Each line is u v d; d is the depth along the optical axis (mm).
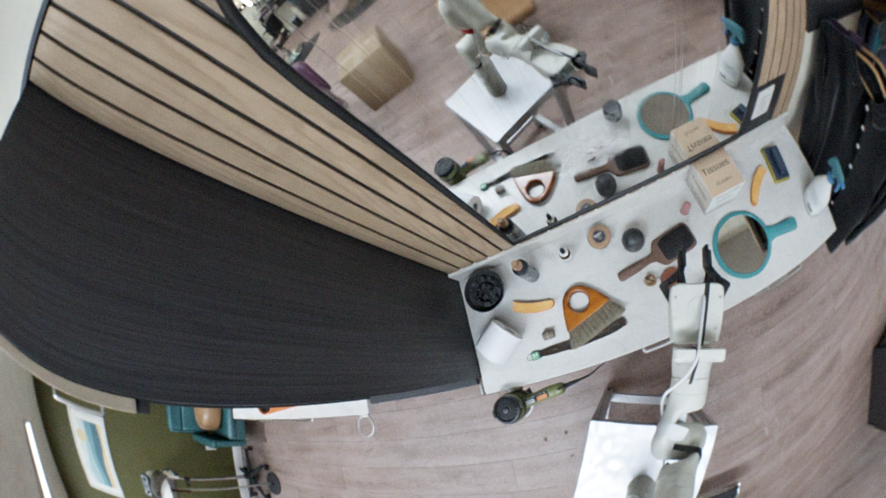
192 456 2202
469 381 958
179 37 252
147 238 325
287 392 418
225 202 462
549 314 898
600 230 855
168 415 2150
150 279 311
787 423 679
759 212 630
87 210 251
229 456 2562
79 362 178
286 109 385
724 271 658
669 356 1242
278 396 402
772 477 548
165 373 280
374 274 729
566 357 830
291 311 494
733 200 687
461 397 1741
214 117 356
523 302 953
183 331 326
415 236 766
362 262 710
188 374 306
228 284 414
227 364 360
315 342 507
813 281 849
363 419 2040
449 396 1781
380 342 645
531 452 1426
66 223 216
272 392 397
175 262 352
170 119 332
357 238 718
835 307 677
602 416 850
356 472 1916
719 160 640
